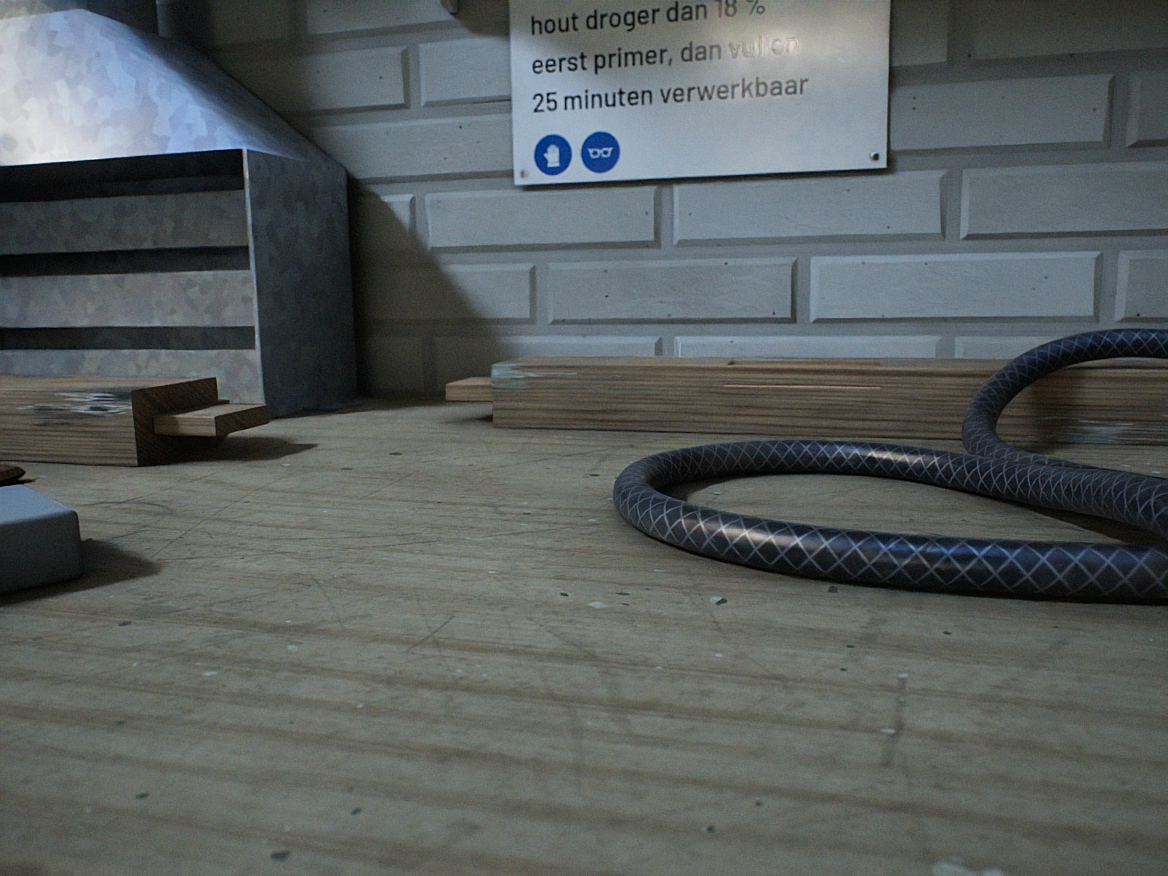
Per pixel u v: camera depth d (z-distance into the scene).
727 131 0.734
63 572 0.321
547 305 0.804
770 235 0.741
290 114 0.839
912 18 0.688
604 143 0.762
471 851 0.166
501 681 0.237
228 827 0.175
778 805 0.179
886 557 0.295
